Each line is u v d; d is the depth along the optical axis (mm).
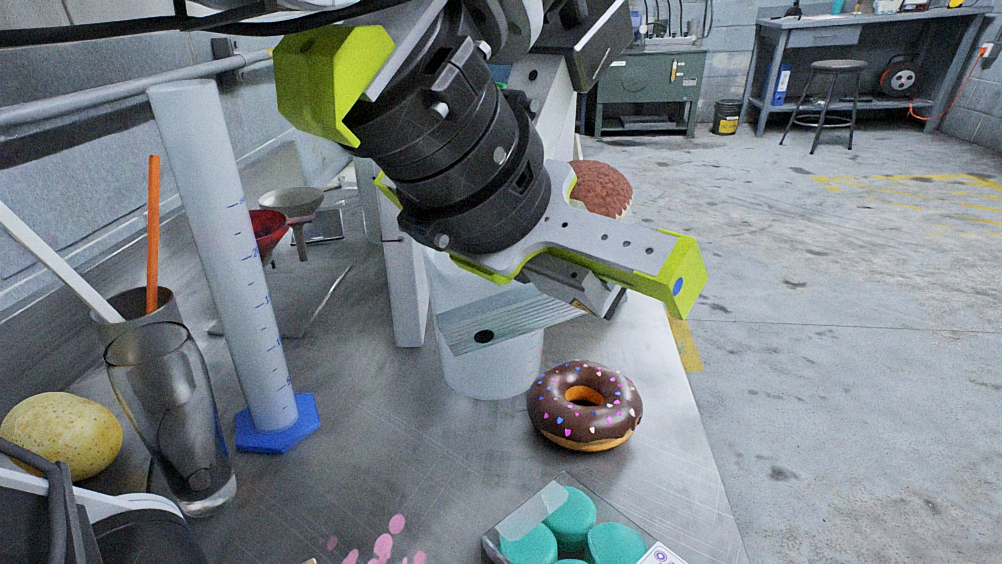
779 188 3473
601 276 234
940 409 1710
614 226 218
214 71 758
